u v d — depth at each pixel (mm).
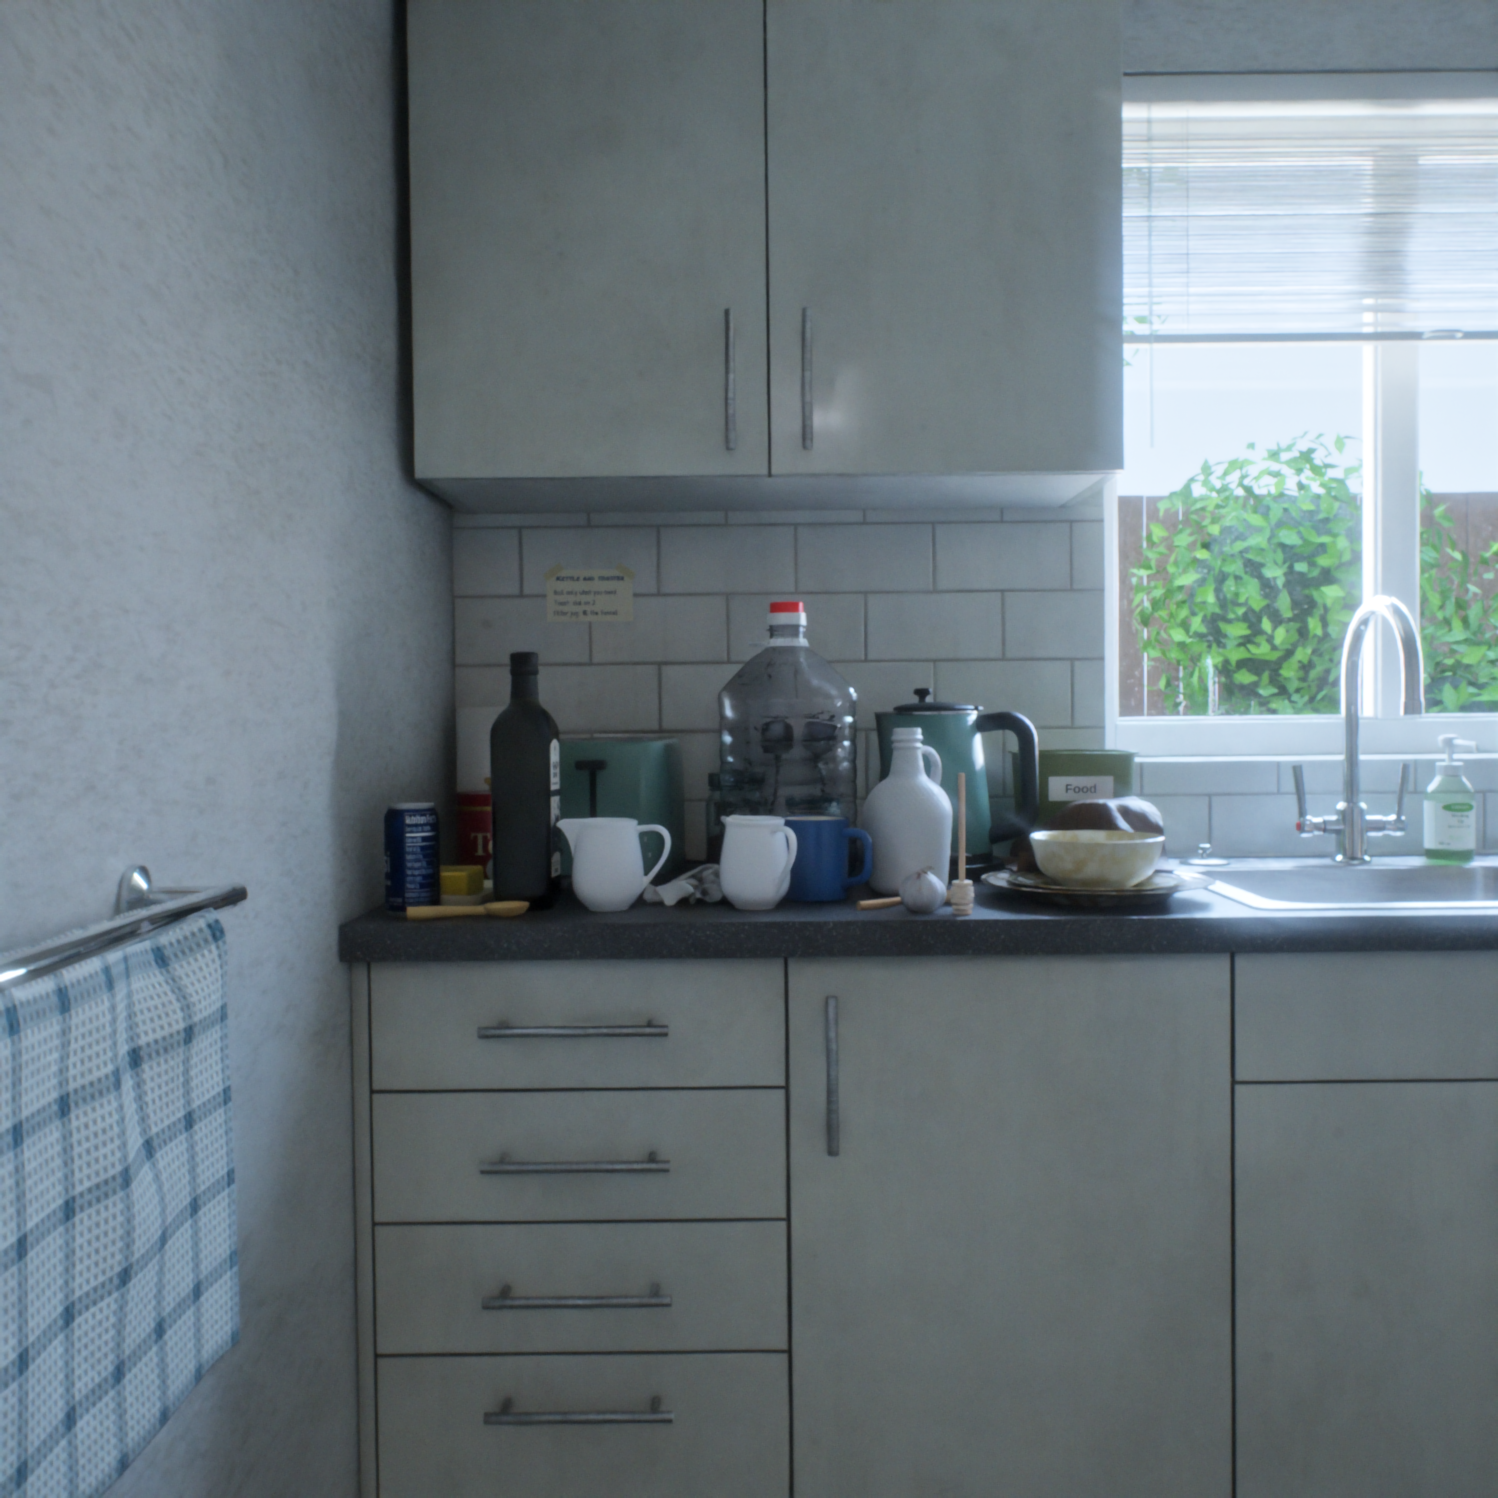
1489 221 2174
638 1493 1606
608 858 1614
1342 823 2031
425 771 1968
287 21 1416
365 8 1703
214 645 1208
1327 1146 1596
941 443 1824
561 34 1812
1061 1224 1598
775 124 1814
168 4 1127
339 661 1568
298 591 1431
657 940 1551
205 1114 956
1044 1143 1596
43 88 926
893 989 1592
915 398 1822
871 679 2156
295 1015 1407
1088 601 2153
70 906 950
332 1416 1513
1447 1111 1595
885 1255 1599
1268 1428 1604
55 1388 759
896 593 2153
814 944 1551
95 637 991
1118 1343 1602
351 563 1619
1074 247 1818
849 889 1816
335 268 1569
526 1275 1600
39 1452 741
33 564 907
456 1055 1594
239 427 1272
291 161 1423
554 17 1811
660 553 2151
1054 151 1815
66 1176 775
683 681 2156
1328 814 2160
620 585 2151
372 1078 1595
